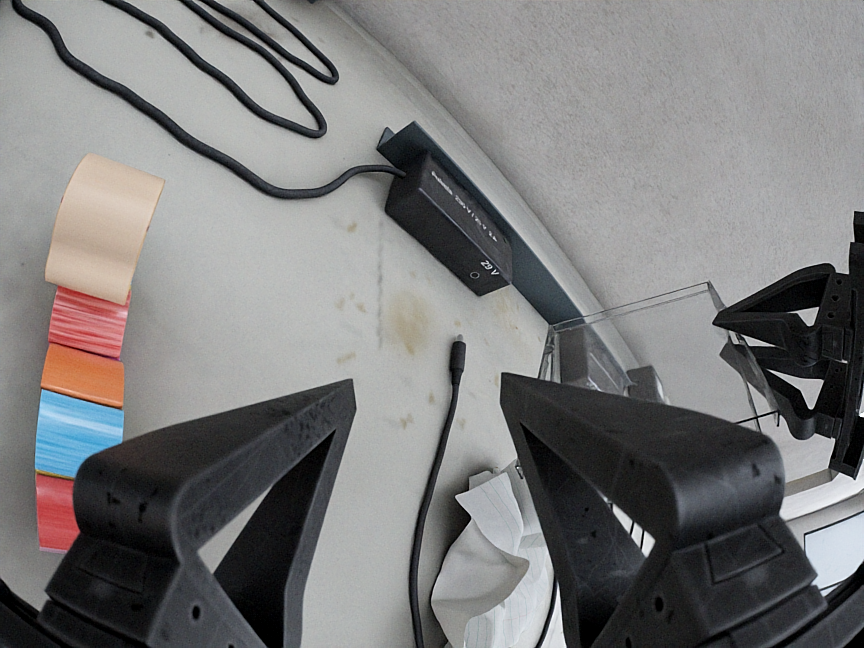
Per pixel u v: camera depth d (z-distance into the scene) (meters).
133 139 0.168
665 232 0.588
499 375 0.377
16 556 0.078
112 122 0.158
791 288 0.144
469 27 0.387
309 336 0.230
